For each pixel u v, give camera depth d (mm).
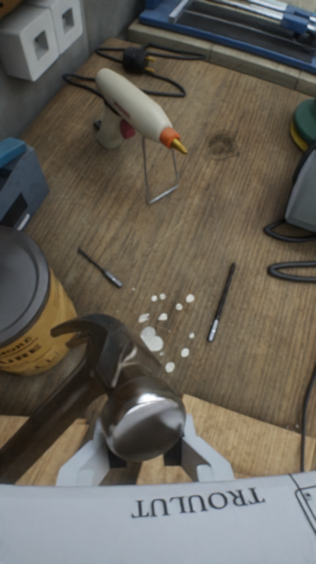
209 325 388
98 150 490
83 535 90
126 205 452
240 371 367
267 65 644
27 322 243
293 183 455
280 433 328
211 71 589
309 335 389
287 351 380
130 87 370
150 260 419
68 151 487
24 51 384
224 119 535
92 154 486
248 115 543
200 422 329
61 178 465
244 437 325
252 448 321
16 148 351
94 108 529
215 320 384
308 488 104
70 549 85
